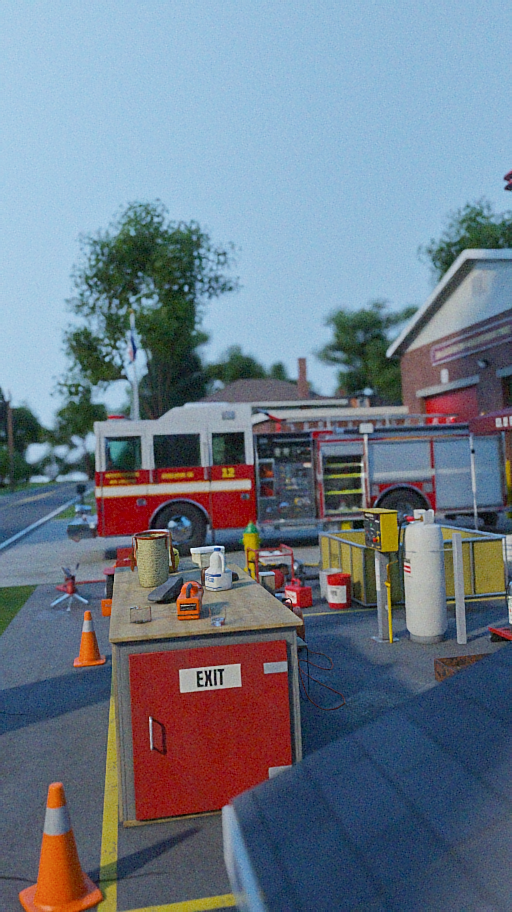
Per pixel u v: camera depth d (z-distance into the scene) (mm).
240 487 13424
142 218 32693
